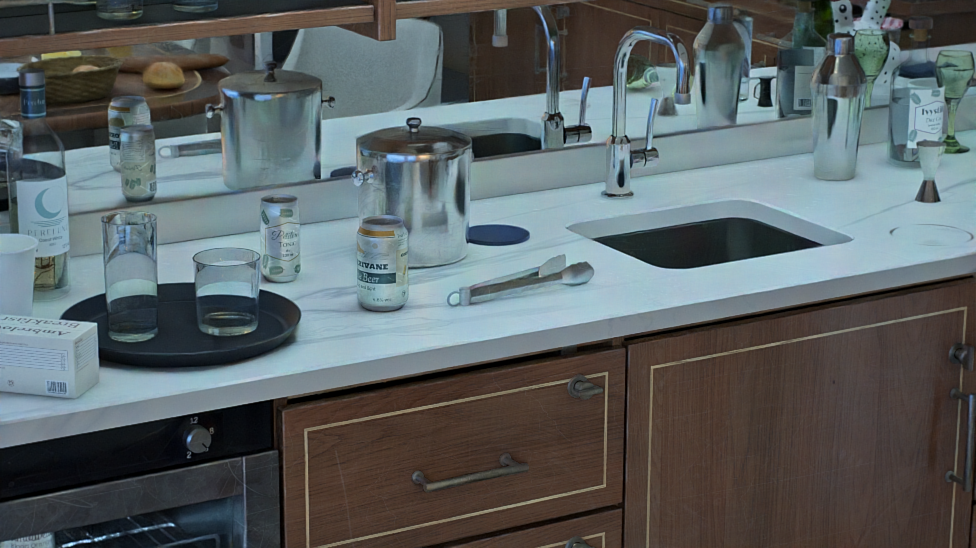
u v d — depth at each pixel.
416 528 2.983
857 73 3.679
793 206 3.572
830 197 3.626
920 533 3.441
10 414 2.660
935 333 3.359
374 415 2.909
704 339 3.146
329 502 2.906
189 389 2.748
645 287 3.155
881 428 3.350
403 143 3.206
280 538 2.900
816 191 3.662
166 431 2.771
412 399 2.932
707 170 3.791
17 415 2.657
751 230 3.623
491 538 3.047
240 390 2.781
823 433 3.296
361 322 2.999
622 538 3.165
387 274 3.023
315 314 3.031
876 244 3.367
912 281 3.285
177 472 2.787
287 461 2.861
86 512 2.739
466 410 2.977
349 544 2.937
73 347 2.694
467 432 2.987
